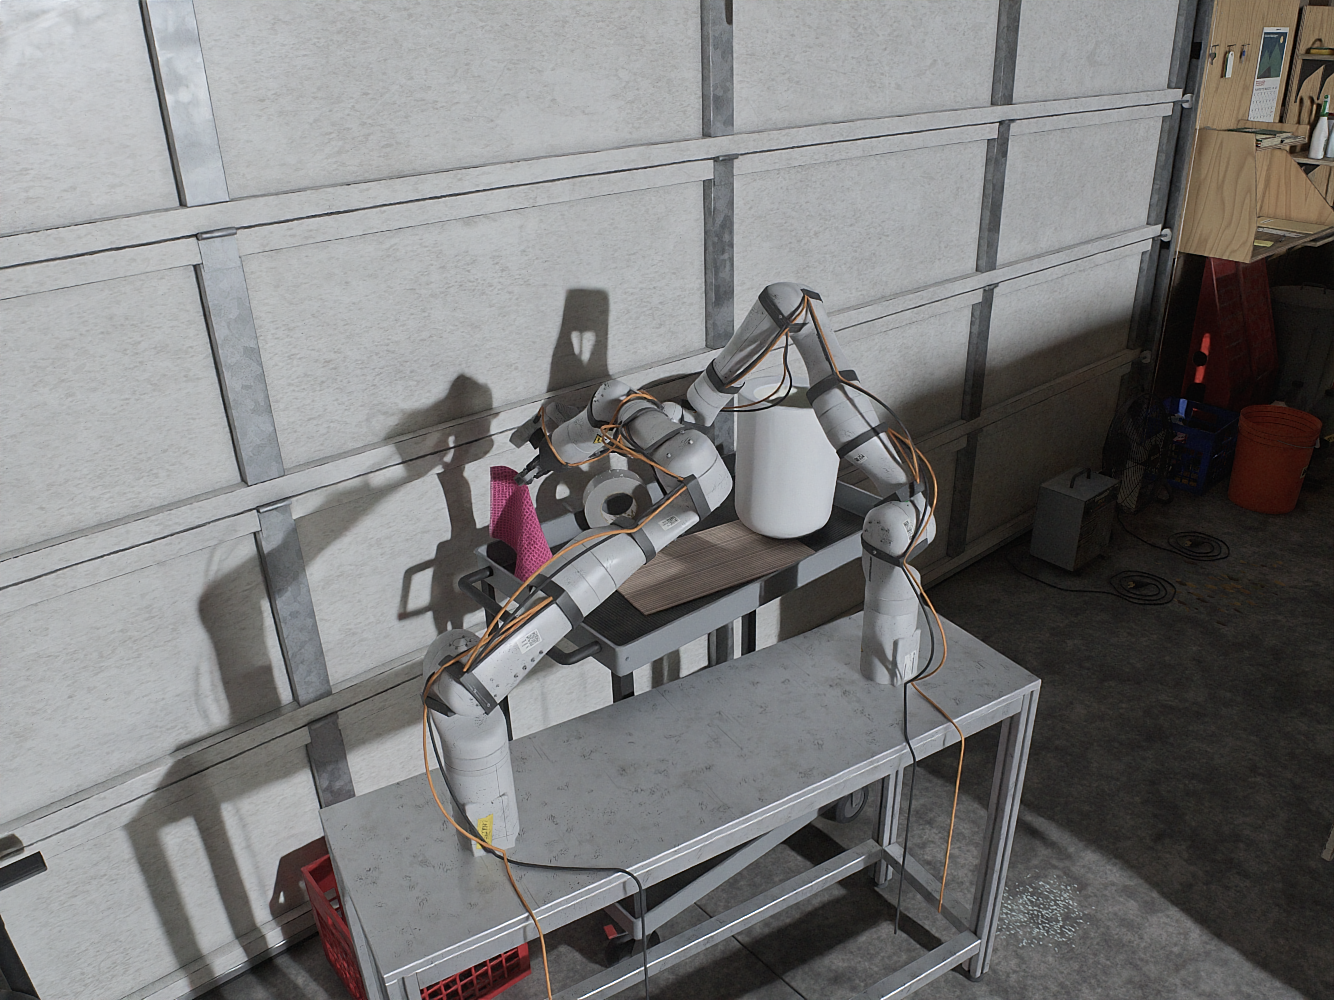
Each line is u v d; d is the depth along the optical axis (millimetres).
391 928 1306
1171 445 3922
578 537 1381
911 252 2886
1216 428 4407
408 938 1291
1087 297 3654
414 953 1270
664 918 2065
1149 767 2677
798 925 2248
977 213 3036
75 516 1648
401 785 1557
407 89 1784
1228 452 4235
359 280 1844
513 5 1862
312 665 2006
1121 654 3154
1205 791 2584
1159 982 2070
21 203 1453
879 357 2946
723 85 2208
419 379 1992
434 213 1865
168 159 1567
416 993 1277
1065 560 3578
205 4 1527
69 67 1436
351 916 1569
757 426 2033
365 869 1401
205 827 1996
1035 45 2960
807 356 1756
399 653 2174
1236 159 3633
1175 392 4751
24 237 1445
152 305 1623
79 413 1602
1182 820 2494
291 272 1757
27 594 1607
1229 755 2705
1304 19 4184
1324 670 3035
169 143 1558
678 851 1432
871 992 1925
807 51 2377
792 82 2378
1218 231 3765
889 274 2852
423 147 1840
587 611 1366
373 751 2212
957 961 2009
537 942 2223
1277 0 3954
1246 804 2533
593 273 2184
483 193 1917
